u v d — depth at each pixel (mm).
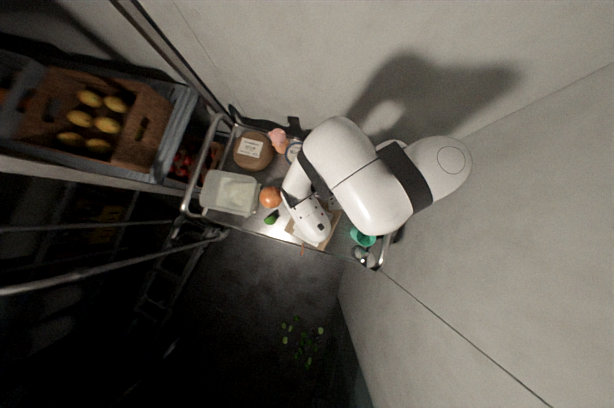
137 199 1484
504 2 208
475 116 402
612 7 185
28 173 255
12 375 1044
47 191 880
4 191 806
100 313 1343
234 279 1384
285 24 313
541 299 248
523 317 263
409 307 531
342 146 163
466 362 326
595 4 187
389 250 758
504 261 311
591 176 230
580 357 199
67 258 1010
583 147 244
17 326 1101
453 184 150
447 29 254
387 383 527
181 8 329
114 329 1102
